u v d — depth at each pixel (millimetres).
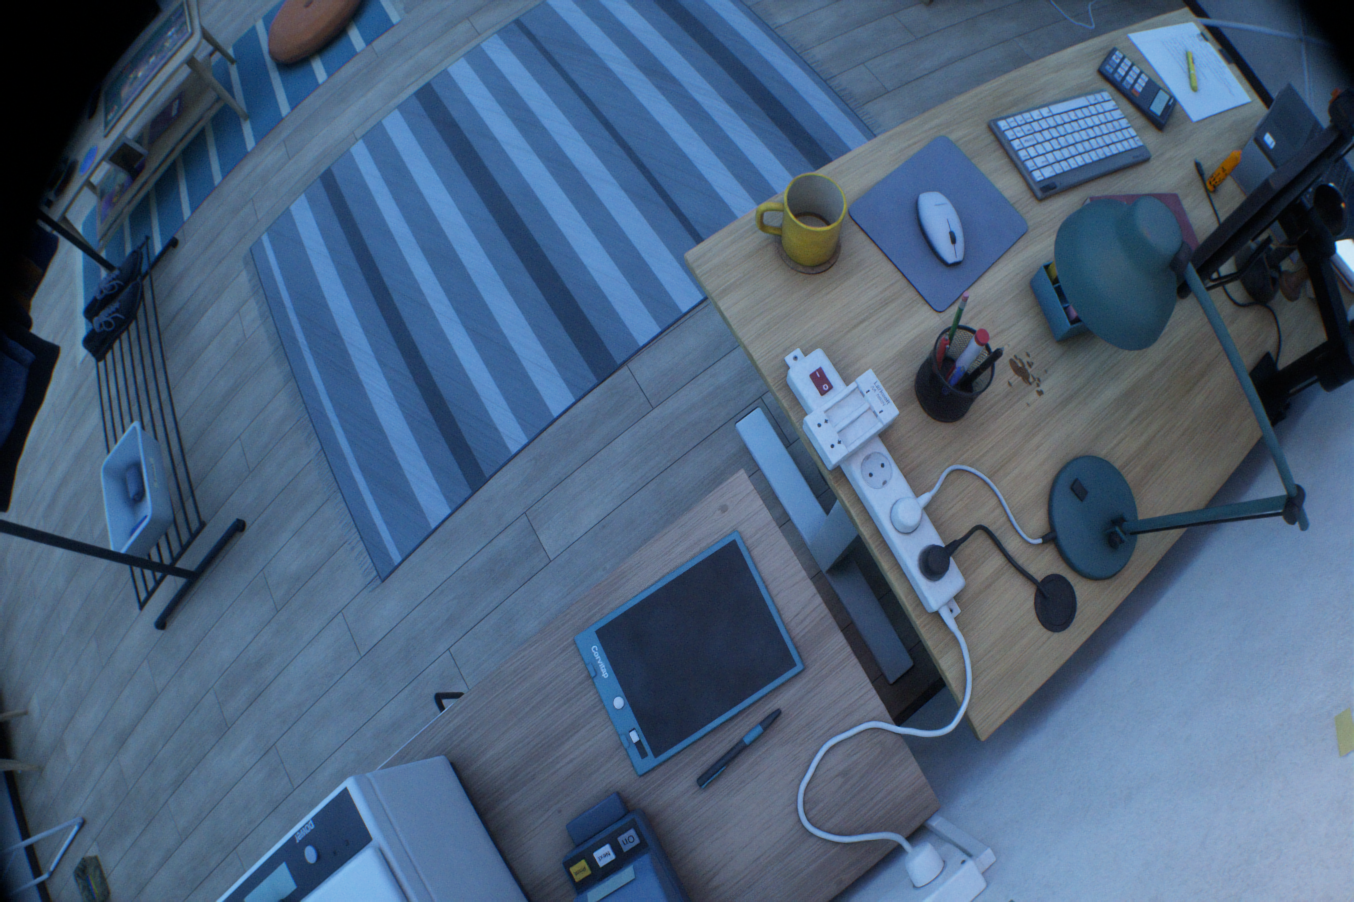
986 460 889
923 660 1604
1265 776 394
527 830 849
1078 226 513
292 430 1661
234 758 1581
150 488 1384
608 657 861
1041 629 869
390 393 1660
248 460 1655
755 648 862
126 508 1446
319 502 1642
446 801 767
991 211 920
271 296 1695
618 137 1724
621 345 1666
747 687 858
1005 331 906
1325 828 295
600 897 738
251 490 1647
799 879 843
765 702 863
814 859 845
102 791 1564
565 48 1761
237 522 1601
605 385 1663
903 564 856
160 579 1474
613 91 1741
